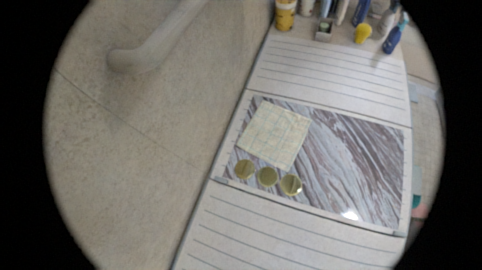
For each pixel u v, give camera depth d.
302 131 0.633
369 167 0.554
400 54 0.754
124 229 0.297
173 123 0.371
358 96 0.669
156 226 0.398
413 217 0.853
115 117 0.236
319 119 0.647
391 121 0.610
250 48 0.724
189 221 0.567
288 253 0.485
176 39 0.222
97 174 0.226
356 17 0.810
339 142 0.602
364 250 0.458
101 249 0.247
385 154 0.563
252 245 0.505
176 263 0.503
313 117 0.653
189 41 0.347
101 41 0.186
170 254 0.498
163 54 0.208
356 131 0.611
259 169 0.597
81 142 0.195
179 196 0.474
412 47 1.440
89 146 0.207
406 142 0.570
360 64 0.734
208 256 0.504
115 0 0.182
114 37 0.201
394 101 0.641
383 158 0.559
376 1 0.833
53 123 0.155
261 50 0.830
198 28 0.362
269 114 0.675
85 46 0.169
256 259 0.488
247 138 0.645
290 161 0.594
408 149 0.559
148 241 0.377
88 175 0.212
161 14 0.260
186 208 0.534
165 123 0.346
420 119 1.156
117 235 0.281
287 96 0.707
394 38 0.679
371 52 0.775
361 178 0.543
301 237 0.498
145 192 0.336
